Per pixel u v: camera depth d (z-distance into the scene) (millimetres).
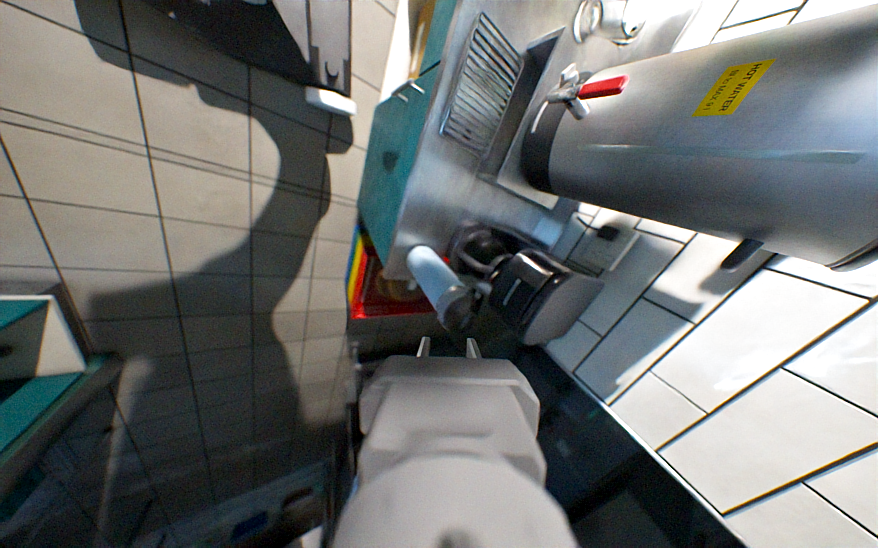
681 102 229
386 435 88
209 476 1774
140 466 1411
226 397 1460
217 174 888
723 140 206
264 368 1489
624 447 3073
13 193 685
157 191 831
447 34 384
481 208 565
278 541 3171
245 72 786
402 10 824
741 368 375
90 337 956
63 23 590
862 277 300
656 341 469
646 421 469
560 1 394
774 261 358
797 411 329
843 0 331
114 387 1103
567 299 373
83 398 895
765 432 350
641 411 477
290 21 677
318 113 942
